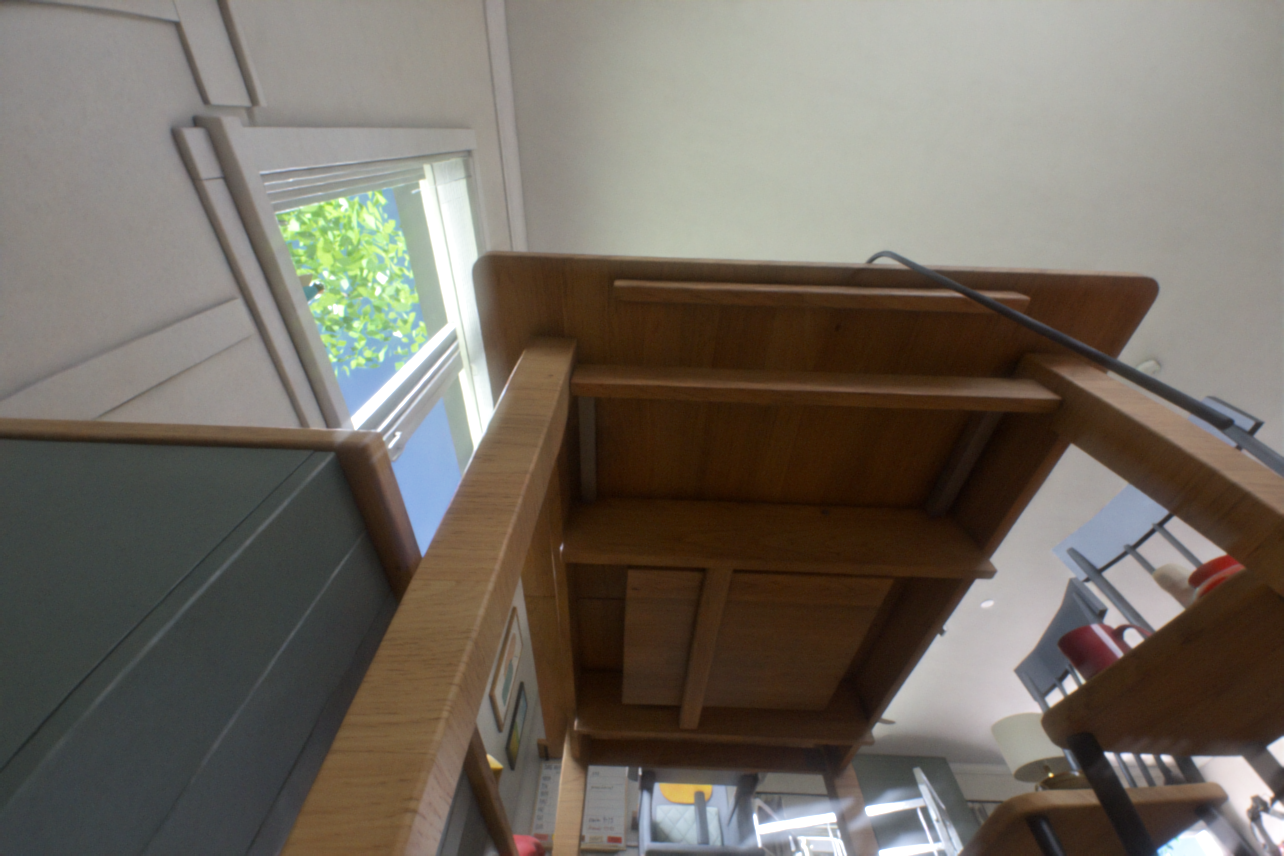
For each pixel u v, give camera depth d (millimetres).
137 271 606
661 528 735
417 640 261
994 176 2227
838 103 2079
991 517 704
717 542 713
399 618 272
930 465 747
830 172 2229
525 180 2274
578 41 1977
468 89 1730
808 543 718
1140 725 622
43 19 482
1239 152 2137
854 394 570
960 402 573
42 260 504
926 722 5247
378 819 196
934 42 1956
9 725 206
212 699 281
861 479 767
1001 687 4797
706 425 713
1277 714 610
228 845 295
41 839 192
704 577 747
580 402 665
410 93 1301
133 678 234
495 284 597
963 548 720
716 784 1554
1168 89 2017
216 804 285
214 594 280
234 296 754
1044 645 1261
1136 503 944
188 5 645
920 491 778
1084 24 1907
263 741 322
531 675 3316
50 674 227
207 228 703
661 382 573
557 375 534
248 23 761
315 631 372
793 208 2320
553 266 582
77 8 516
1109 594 928
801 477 767
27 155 484
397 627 268
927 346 633
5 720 207
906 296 562
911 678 4742
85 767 212
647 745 1221
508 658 2553
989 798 5544
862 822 1084
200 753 274
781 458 746
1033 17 1902
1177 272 2454
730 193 2287
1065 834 859
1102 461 523
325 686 387
